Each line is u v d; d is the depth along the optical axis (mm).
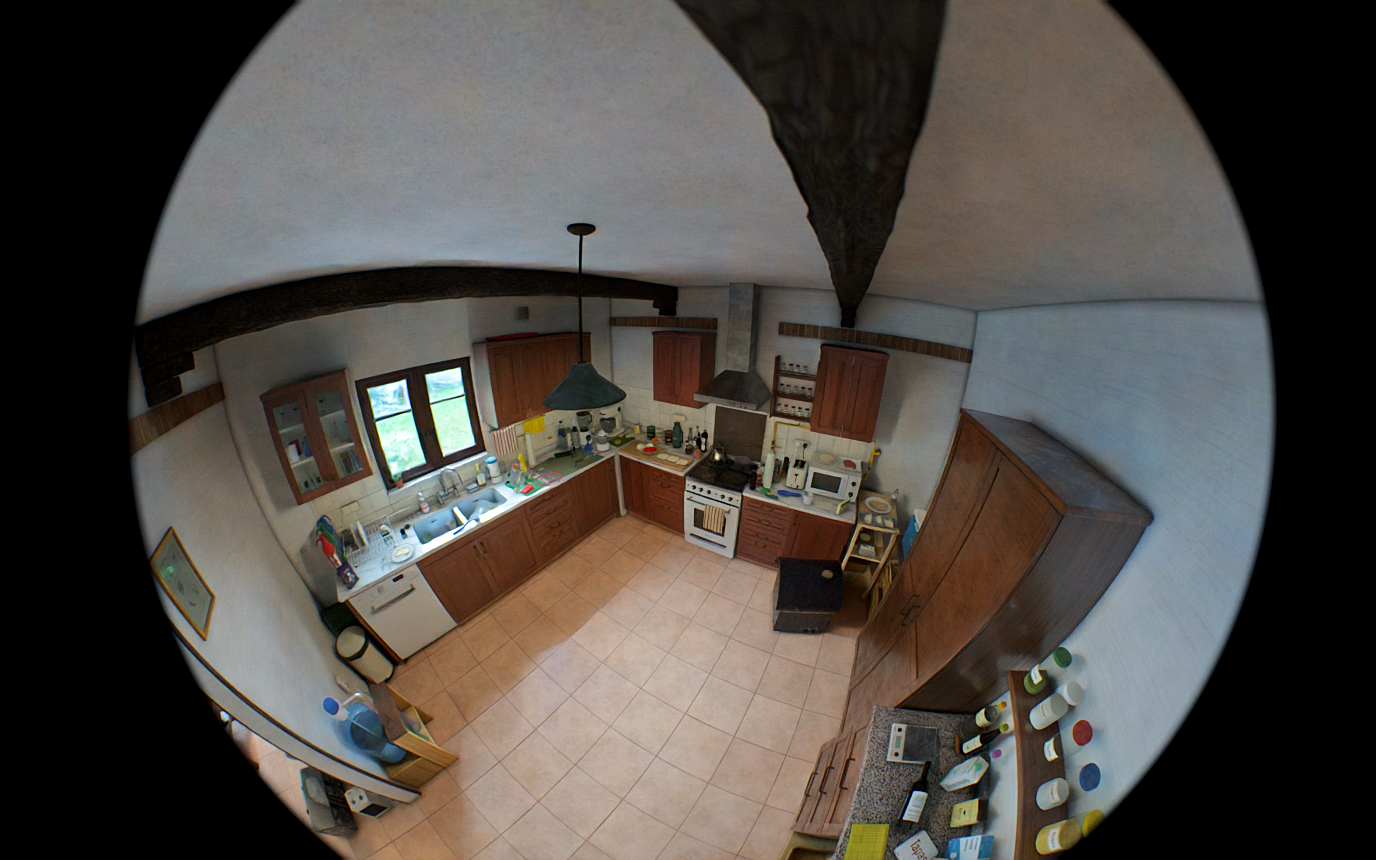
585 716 1162
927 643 751
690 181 535
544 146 338
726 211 720
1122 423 330
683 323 2921
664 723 1196
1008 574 474
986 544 651
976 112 145
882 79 83
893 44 55
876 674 1047
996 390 1318
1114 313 347
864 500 2286
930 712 592
